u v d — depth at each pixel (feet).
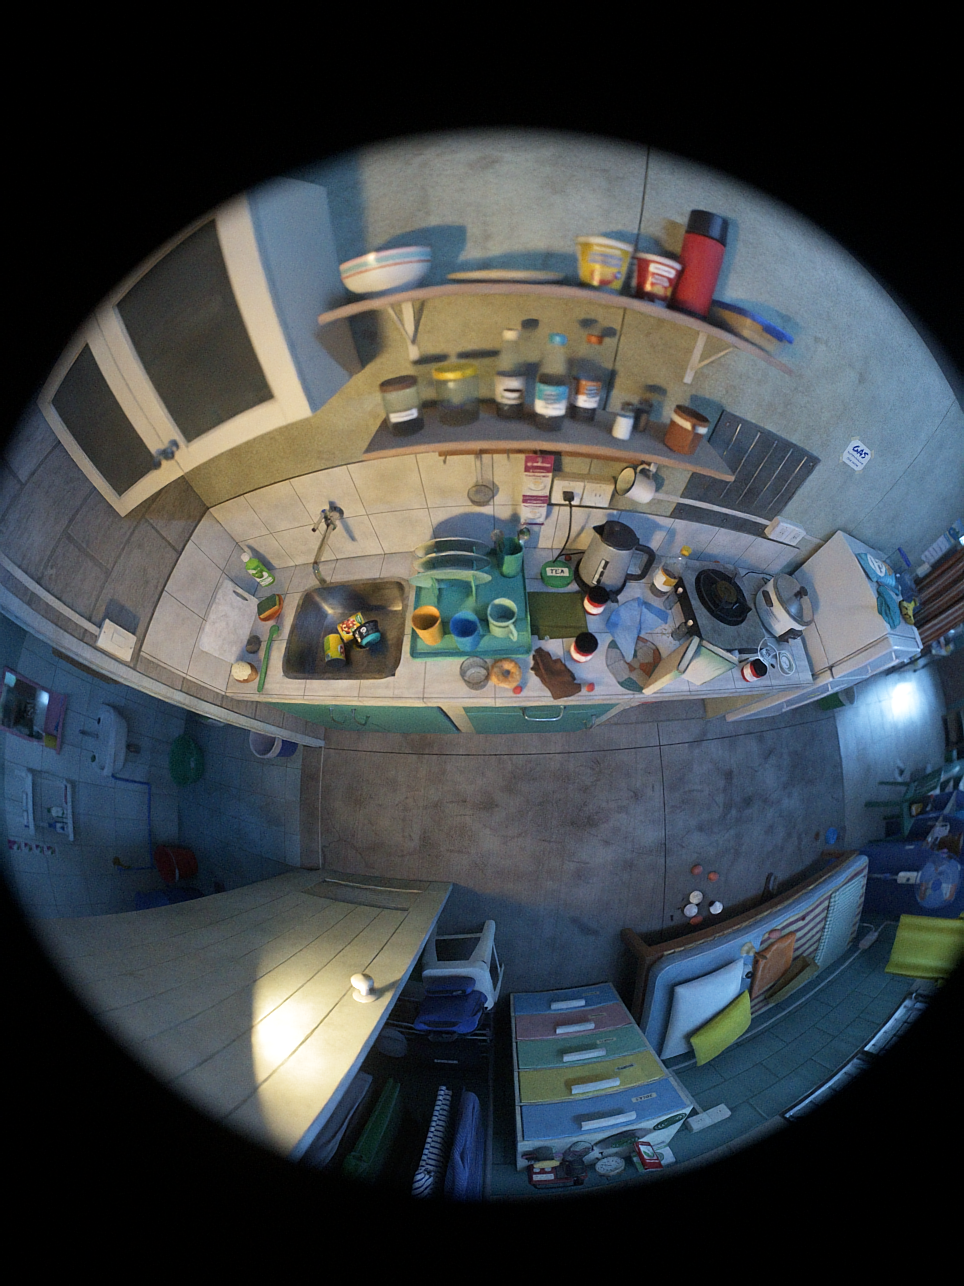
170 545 1.764
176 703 2.065
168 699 1.954
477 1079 1.739
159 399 0.510
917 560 1.973
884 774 4.403
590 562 2.894
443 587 3.165
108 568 1.050
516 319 1.147
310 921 2.243
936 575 1.792
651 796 4.824
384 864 4.376
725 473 1.578
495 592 3.158
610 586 3.012
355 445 2.032
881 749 4.717
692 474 2.250
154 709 4.106
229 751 4.938
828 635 2.701
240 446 1.673
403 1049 1.970
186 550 1.979
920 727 4.755
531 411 1.742
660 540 3.175
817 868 3.823
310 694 2.772
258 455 1.837
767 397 1.265
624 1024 2.163
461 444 1.571
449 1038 1.494
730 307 0.556
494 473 2.439
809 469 1.727
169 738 4.482
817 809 4.401
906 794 2.885
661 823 4.635
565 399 1.392
